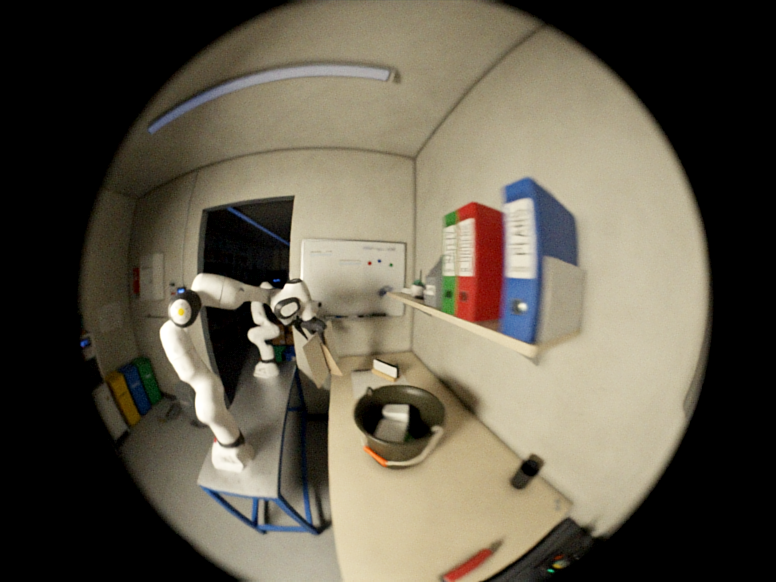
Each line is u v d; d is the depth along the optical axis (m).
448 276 0.542
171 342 0.264
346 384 1.069
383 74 0.457
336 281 1.383
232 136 0.658
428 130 0.998
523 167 0.457
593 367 0.285
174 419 0.698
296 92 0.510
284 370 1.246
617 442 0.131
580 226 0.316
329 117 0.816
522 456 0.443
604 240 0.250
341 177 1.272
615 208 0.193
